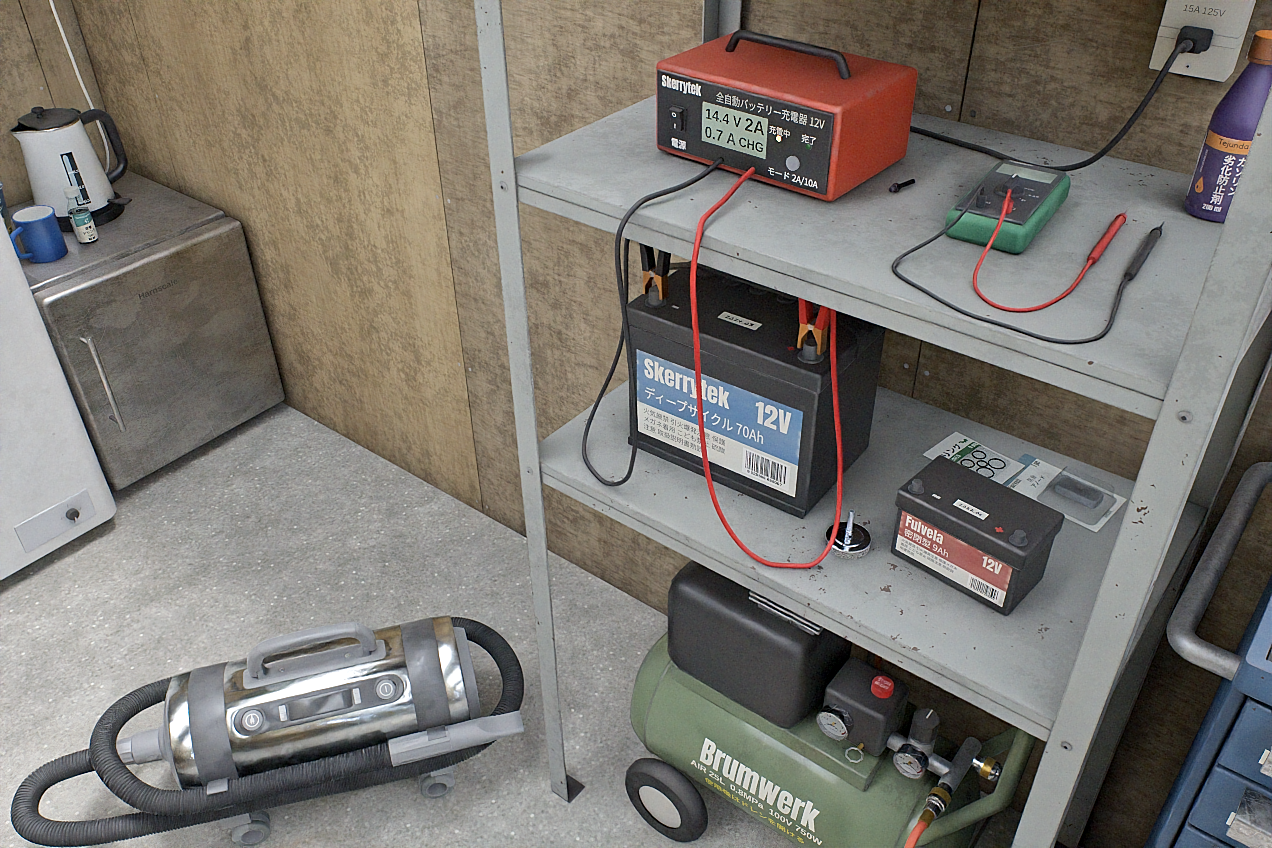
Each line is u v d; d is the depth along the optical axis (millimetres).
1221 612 1317
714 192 1056
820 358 1139
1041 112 1162
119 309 2166
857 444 1301
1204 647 889
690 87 1061
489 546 2231
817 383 1121
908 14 1202
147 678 1952
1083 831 1645
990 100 1191
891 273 917
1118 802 1572
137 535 2267
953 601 1127
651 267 1216
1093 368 806
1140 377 787
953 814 1315
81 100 2448
